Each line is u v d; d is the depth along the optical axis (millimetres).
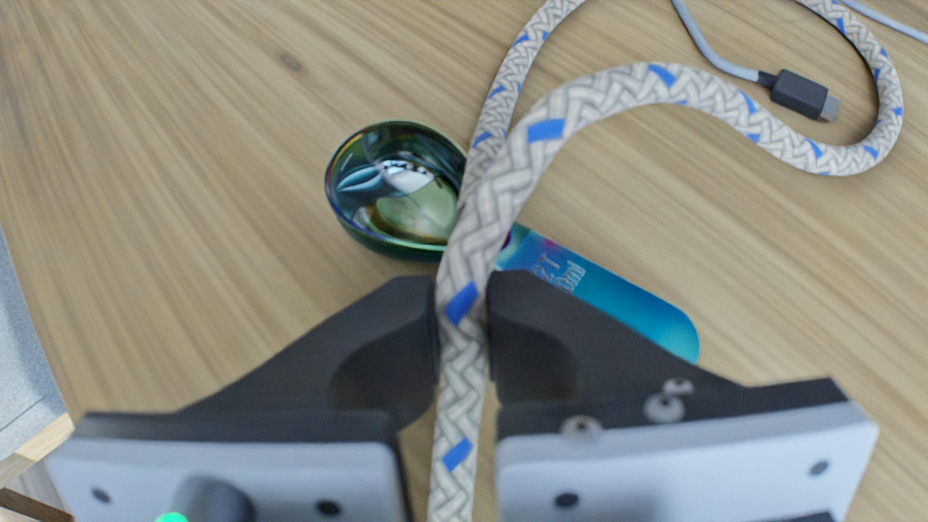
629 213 195
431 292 125
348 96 233
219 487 56
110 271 197
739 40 239
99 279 195
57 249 204
